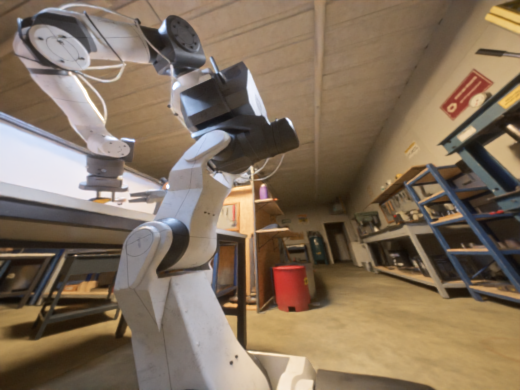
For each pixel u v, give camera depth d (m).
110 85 2.093
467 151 1.263
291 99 2.403
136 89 2.171
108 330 1.159
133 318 0.288
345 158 4.012
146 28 0.425
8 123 0.858
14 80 1.985
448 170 1.675
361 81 2.202
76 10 1.423
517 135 0.971
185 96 0.538
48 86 0.365
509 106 0.962
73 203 0.355
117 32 0.383
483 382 0.574
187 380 0.236
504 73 1.267
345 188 5.955
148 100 2.314
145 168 4.028
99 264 1.401
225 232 0.895
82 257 1.343
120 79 2.030
